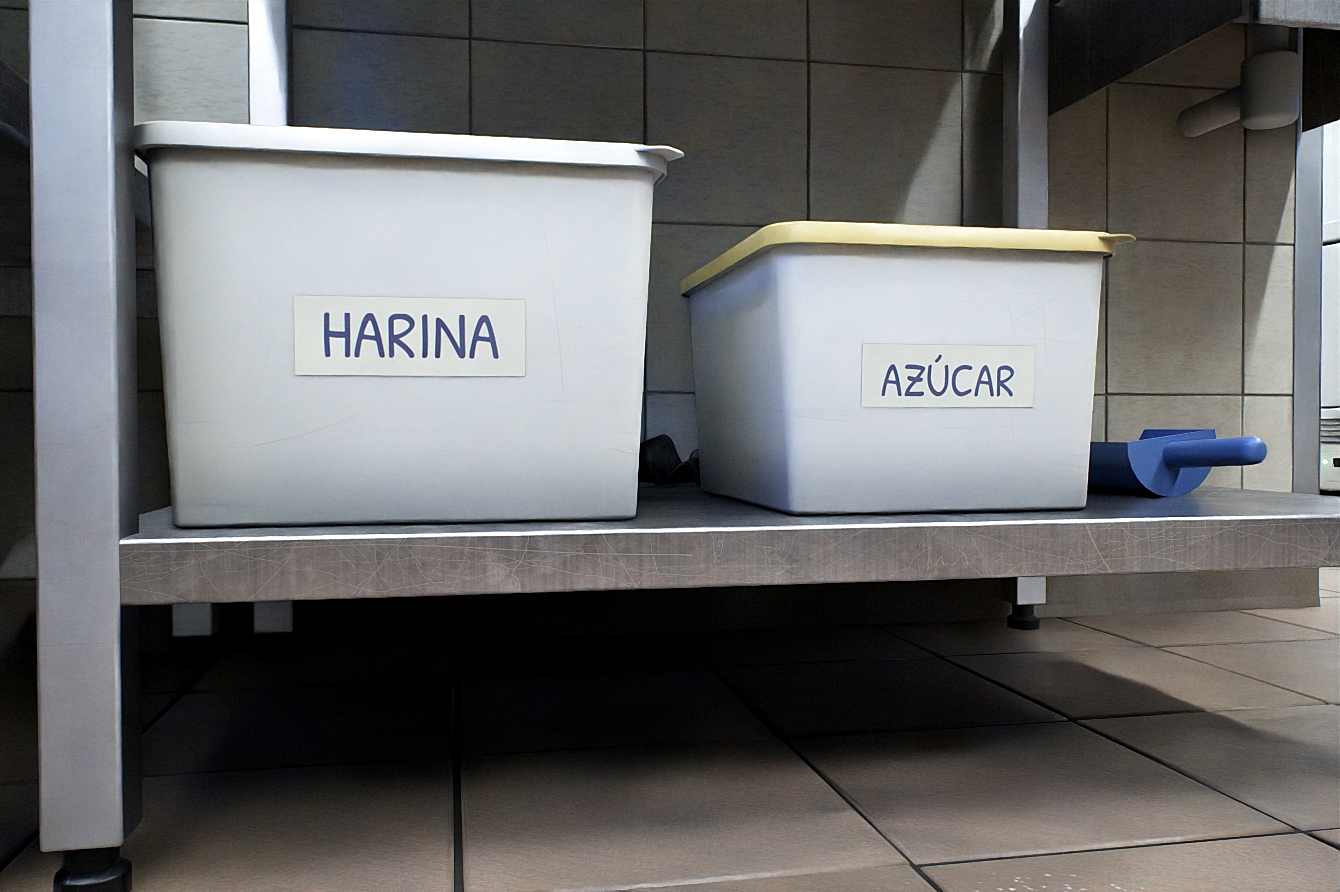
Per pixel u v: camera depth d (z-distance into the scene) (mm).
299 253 615
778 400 705
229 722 917
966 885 589
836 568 638
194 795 733
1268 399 1464
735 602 1318
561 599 1277
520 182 637
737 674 1087
